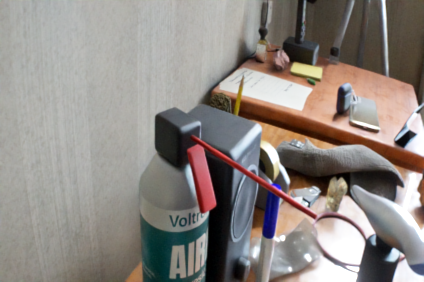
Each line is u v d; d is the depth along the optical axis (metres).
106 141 0.592
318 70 1.094
